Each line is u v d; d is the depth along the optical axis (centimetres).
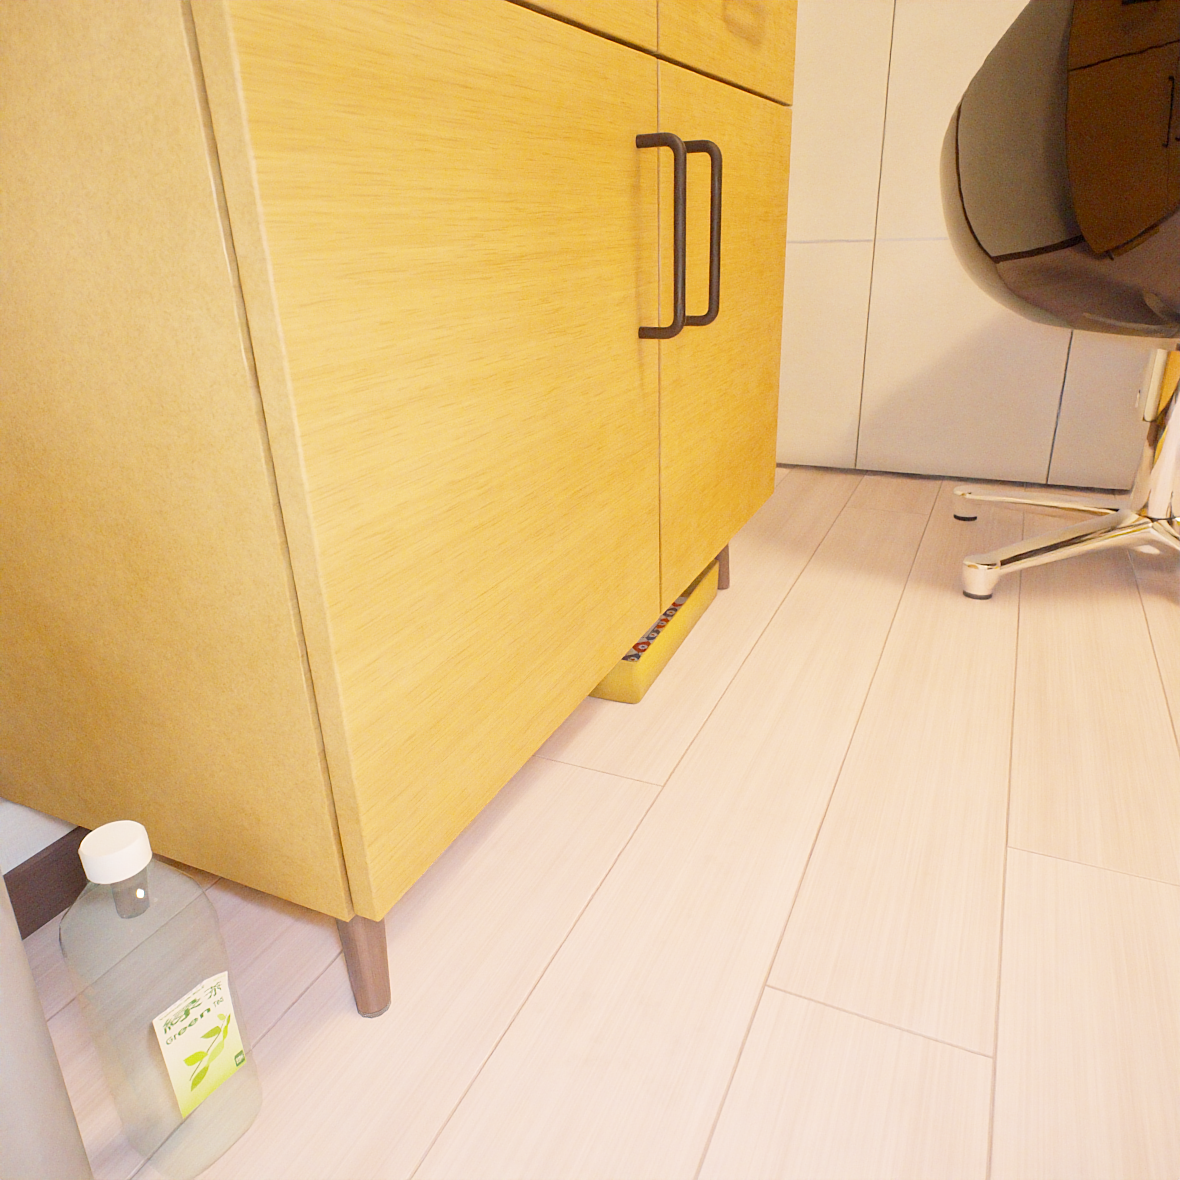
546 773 86.1
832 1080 54.7
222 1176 50.4
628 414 72.4
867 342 169.5
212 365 39.1
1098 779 82.2
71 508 47.2
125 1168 51.0
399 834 50.5
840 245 165.2
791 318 173.8
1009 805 79.1
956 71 147.9
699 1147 51.0
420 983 62.8
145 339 40.3
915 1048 56.5
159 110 35.3
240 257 36.6
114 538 46.6
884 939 65.1
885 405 172.4
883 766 85.3
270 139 35.3
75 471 45.9
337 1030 59.3
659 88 69.4
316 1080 55.9
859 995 60.5
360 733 45.9
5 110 38.7
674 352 80.2
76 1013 61.4
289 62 35.7
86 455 45.0
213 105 34.5
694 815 79.3
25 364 44.4
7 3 36.5
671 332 70.8
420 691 50.4
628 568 77.2
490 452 53.8
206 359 39.1
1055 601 119.2
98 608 49.5
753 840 75.9
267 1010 61.0
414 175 43.7
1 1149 37.2
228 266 36.8
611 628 75.5
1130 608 116.4
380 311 42.8
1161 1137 50.6
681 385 83.1
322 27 37.0
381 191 41.7
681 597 120.5
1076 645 107.2
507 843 76.6
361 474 43.2
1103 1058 55.4
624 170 65.4
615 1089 54.6
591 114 59.6
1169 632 109.5
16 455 47.5
